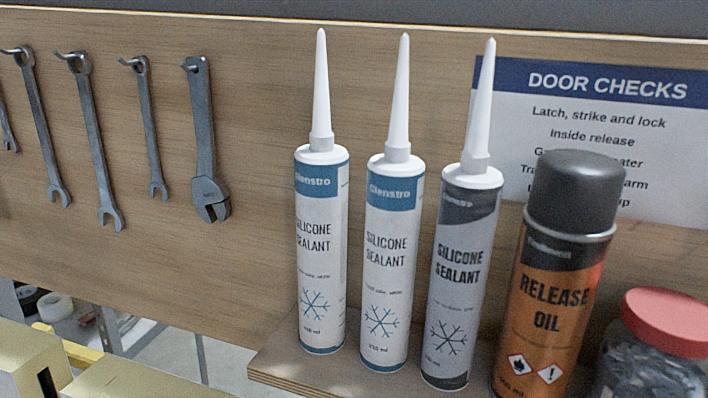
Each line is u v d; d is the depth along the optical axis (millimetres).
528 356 382
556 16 390
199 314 652
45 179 653
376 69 431
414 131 442
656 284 420
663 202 391
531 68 386
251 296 603
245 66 477
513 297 383
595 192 317
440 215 379
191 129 532
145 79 516
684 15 361
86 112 562
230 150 524
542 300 358
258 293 597
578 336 372
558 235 334
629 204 401
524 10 397
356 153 472
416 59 415
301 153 401
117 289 694
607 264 428
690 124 363
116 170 598
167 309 672
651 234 405
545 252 345
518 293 376
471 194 352
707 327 341
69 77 564
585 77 375
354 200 494
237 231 568
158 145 558
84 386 626
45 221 690
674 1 360
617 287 433
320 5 455
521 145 413
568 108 388
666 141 373
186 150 546
